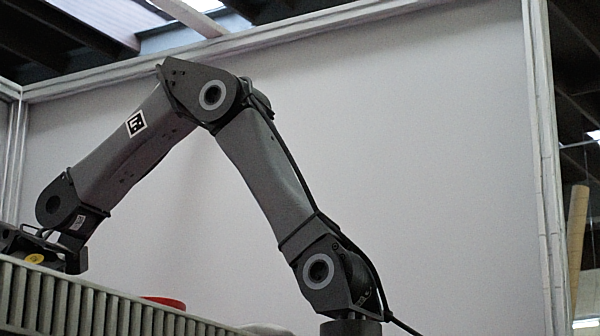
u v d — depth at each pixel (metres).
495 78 1.912
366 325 1.222
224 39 2.176
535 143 1.805
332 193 1.983
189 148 2.164
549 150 1.790
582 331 16.202
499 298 1.777
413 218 1.894
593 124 12.315
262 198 1.326
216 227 2.073
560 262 1.722
